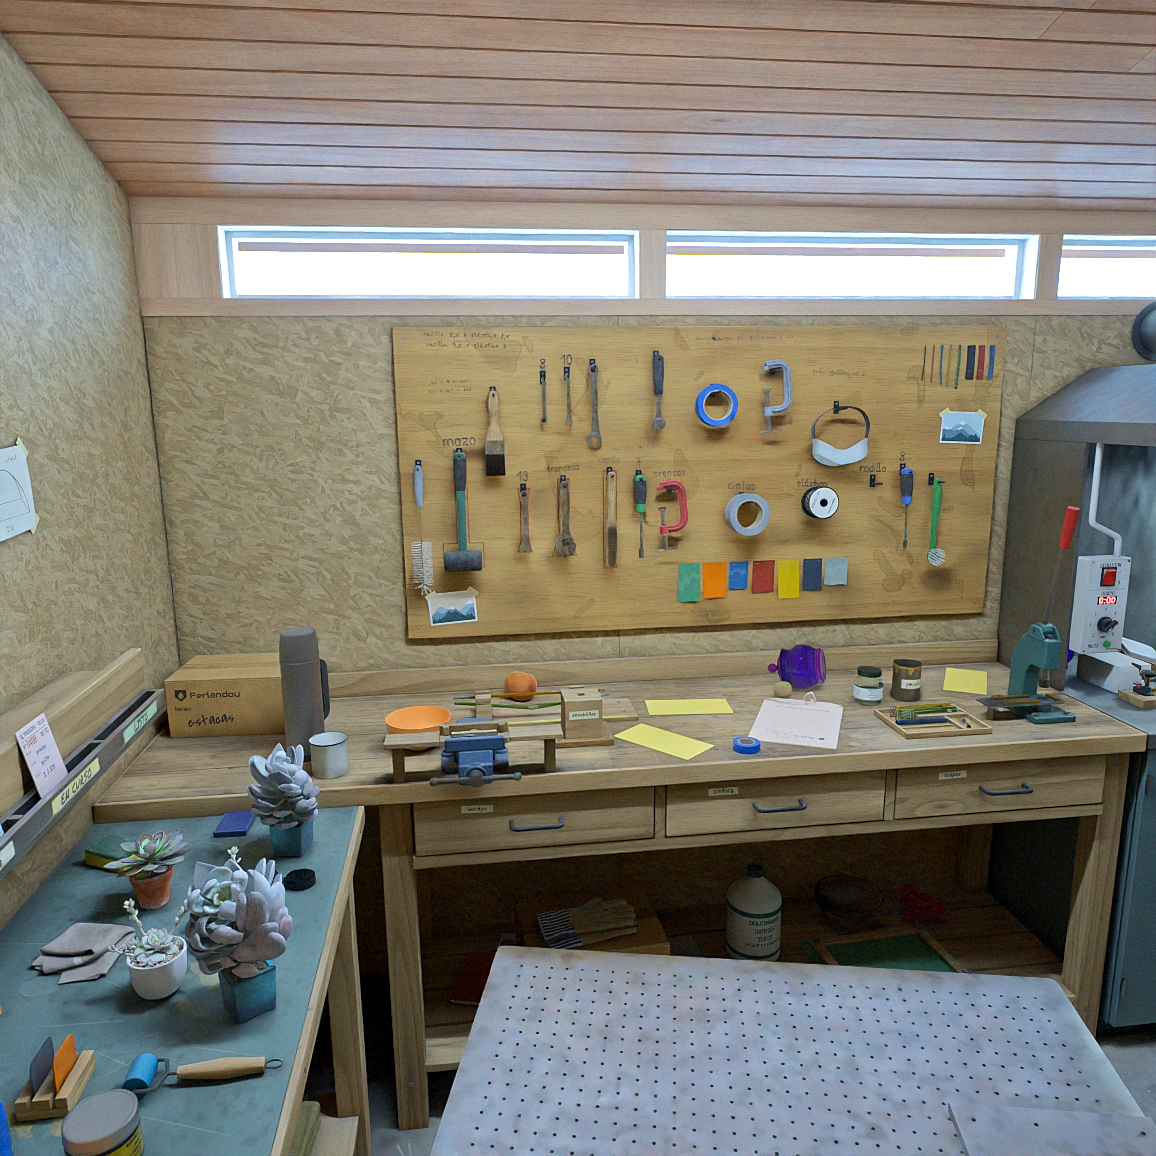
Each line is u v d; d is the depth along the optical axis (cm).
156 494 222.7
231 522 229.9
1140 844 214.2
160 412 222.3
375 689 241.9
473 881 259.5
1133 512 263.1
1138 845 214.2
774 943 237.3
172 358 220.1
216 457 226.2
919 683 231.3
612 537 237.9
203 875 123.0
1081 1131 106.7
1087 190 231.2
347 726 219.4
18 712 146.1
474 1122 110.9
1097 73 180.6
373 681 241.4
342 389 226.9
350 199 217.8
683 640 253.0
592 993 134.8
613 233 232.6
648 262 230.4
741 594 250.4
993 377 247.4
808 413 242.4
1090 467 258.3
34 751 125.1
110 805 178.1
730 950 240.9
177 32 155.9
